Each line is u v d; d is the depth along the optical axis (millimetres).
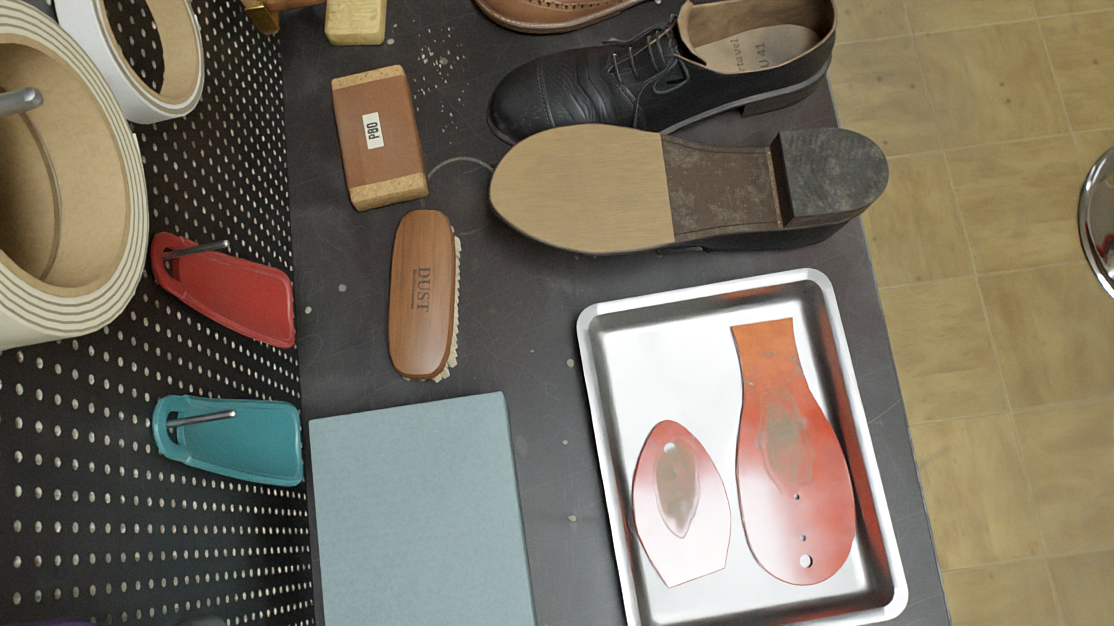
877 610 594
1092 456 1464
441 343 650
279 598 576
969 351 1516
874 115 1630
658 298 654
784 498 638
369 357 690
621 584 609
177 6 468
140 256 314
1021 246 1557
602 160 613
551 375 680
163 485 438
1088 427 1475
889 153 1611
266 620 548
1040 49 1647
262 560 556
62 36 289
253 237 623
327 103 745
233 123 612
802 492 638
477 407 601
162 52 507
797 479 640
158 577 420
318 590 649
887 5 1684
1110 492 1448
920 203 1585
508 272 701
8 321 249
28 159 312
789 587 630
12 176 315
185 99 454
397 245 671
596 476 660
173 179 500
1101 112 1611
